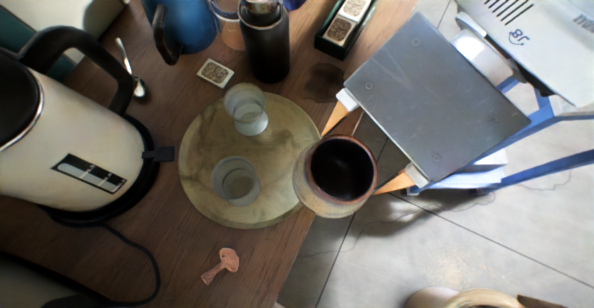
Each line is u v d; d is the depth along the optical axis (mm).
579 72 167
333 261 1342
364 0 604
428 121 290
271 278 485
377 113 306
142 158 505
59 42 379
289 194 521
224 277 486
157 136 558
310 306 1291
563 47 166
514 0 168
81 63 604
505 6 171
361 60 602
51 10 530
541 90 264
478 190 1349
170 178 534
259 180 529
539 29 167
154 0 502
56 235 509
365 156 347
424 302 1139
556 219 1394
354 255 1349
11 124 328
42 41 371
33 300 436
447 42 273
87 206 470
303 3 625
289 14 636
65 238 507
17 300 427
